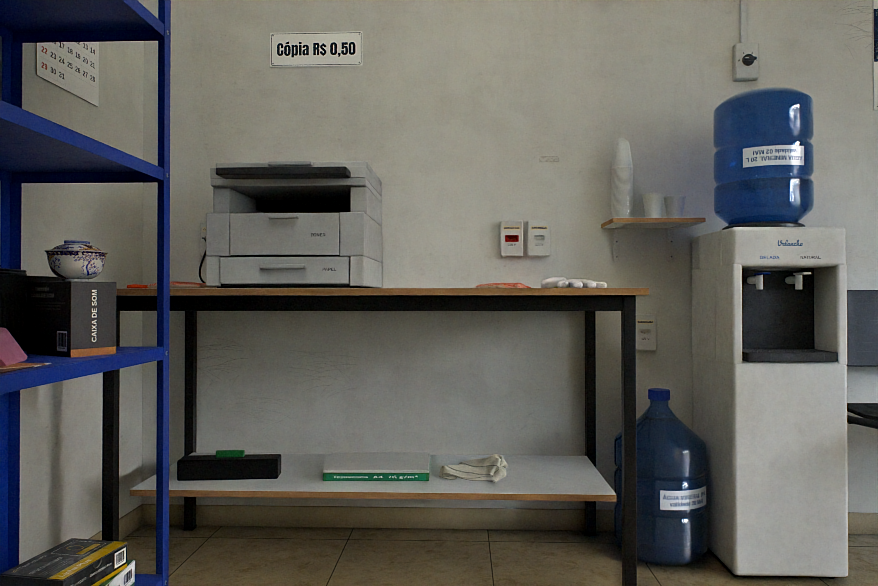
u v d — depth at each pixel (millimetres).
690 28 2141
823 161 2120
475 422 2154
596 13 2153
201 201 2197
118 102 2049
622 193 2051
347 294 1591
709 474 1929
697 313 2027
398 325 2167
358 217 1677
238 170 1654
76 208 1826
